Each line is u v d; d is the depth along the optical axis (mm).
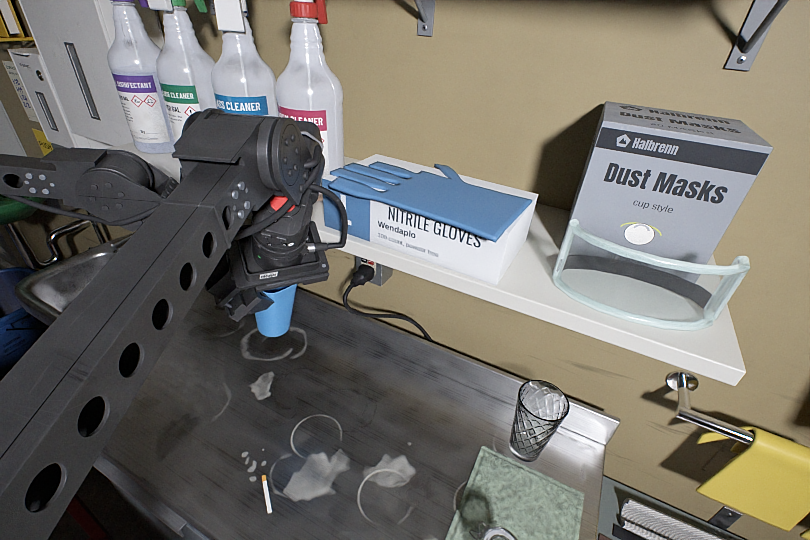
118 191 424
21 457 132
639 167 410
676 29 446
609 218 448
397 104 647
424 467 664
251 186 286
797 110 432
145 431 685
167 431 688
